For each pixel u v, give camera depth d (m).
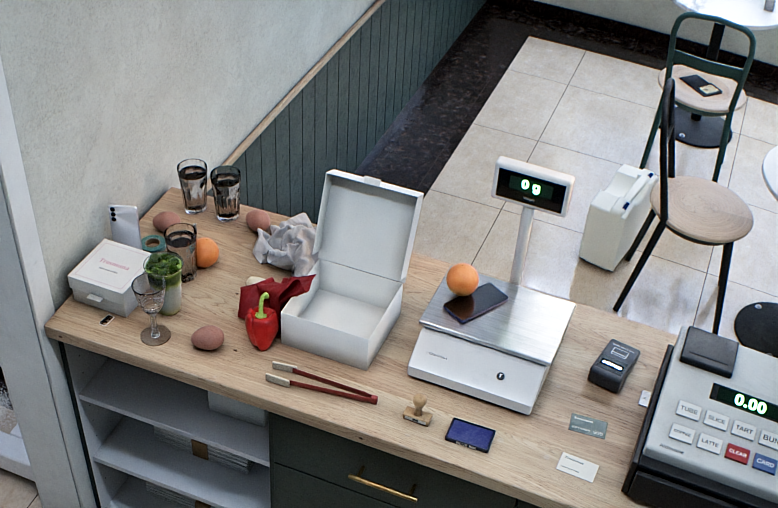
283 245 2.633
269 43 3.144
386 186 2.307
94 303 2.569
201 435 2.681
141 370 2.840
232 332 2.492
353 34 3.729
